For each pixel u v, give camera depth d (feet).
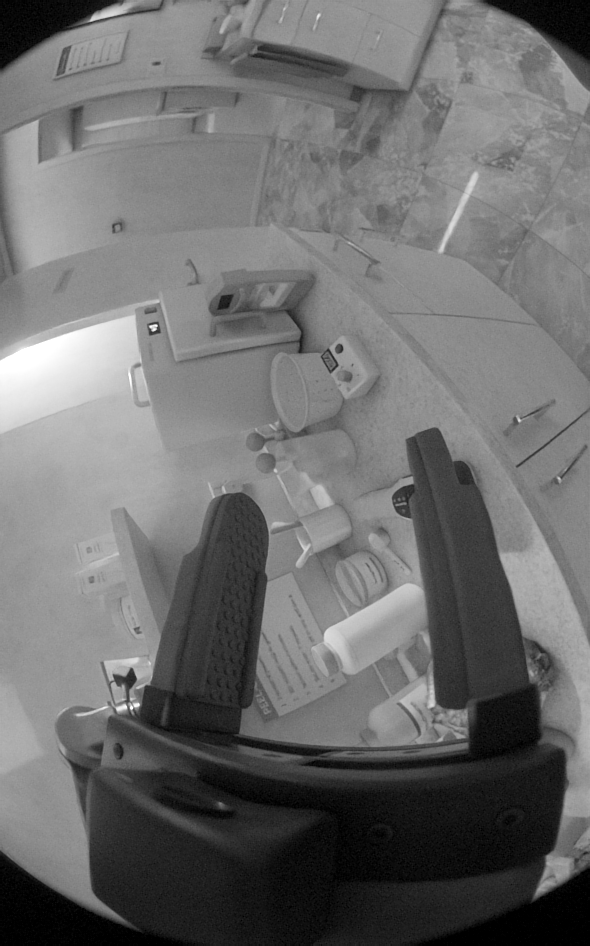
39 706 1.210
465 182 2.519
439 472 0.227
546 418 1.393
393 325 1.305
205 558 0.290
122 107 5.315
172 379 1.727
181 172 5.481
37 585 1.727
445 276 2.223
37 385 2.652
